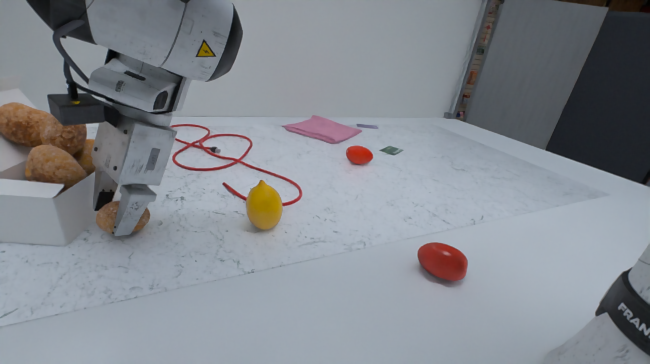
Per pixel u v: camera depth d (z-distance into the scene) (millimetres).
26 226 421
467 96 5074
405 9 1261
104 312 354
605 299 307
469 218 657
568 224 692
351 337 364
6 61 829
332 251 501
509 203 750
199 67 323
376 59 1303
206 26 301
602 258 583
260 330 357
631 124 1675
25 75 857
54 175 431
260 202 495
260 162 791
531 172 981
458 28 1415
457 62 1499
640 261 283
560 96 1836
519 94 1851
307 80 1213
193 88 1052
